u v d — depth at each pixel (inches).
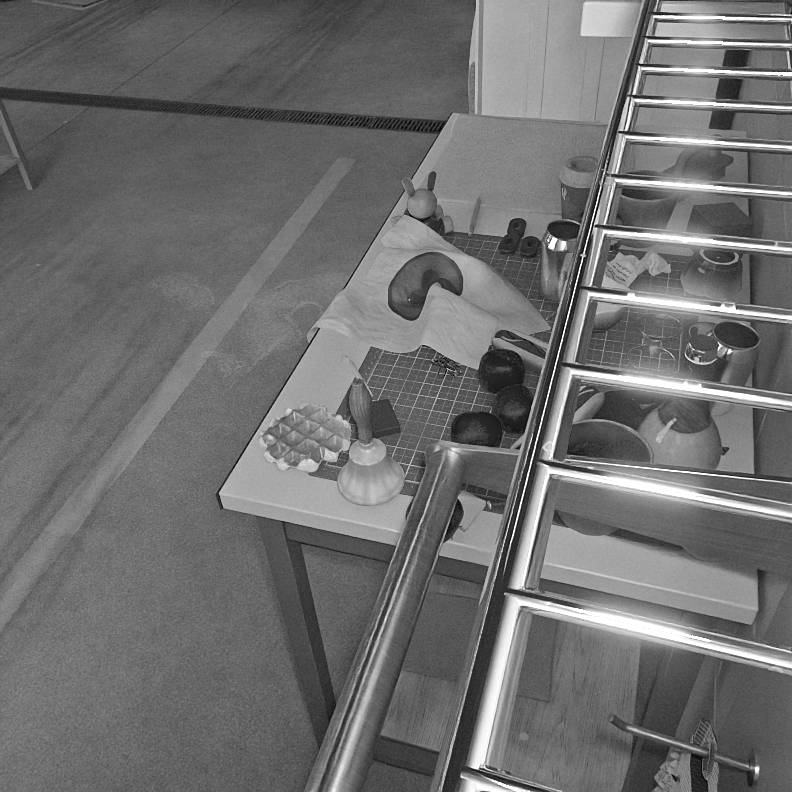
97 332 106.19
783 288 39.13
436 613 62.44
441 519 23.53
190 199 132.92
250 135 150.77
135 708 66.17
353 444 36.71
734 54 92.41
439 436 39.80
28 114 164.60
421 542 22.71
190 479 85.13
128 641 70.90
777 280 41.05
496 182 59.45
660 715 40.51
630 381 4.83
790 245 5.78
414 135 146.47
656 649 67.29
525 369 43.25
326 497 37.44
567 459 24.03
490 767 3.16
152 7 216.42
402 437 39.90
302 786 60.65
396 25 193.62
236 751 62.96
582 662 59.06
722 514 23.56
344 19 199.45
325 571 75.18
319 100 161.56
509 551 3.92
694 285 47.13
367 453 35.97
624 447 34.66
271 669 68.00
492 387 40.76
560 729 55.45
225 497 38.10
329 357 45.30
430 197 52.13
